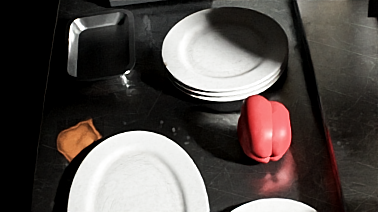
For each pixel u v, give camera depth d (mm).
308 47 1075
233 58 1097
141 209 938
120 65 1154
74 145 1046
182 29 1150
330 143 939
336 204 918
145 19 1238
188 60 1106
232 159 994
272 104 970
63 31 1242
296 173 963
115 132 1056
